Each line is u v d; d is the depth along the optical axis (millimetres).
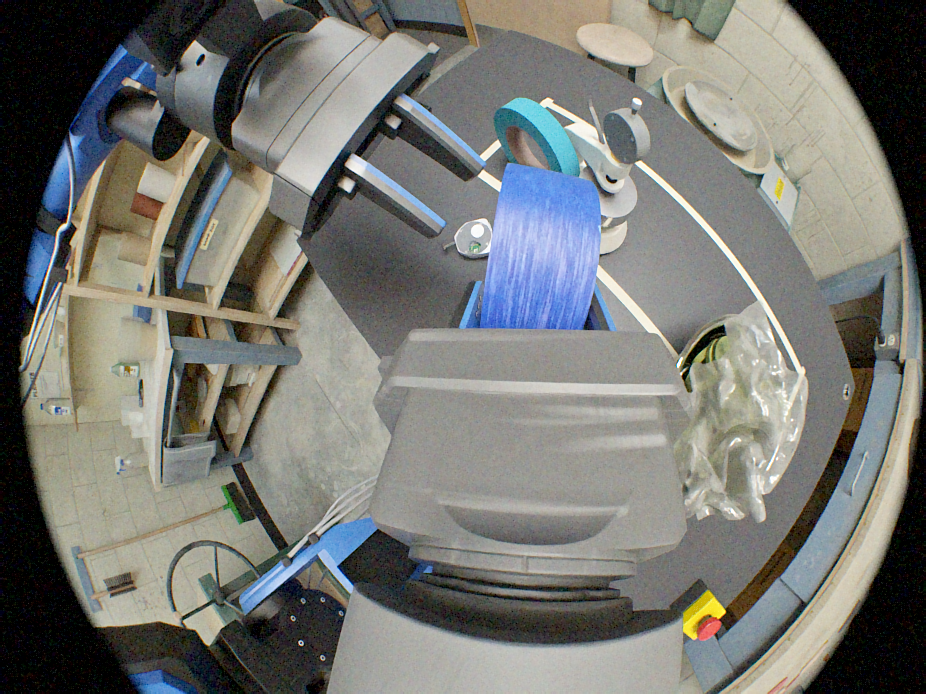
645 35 503
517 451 64
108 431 548
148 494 666
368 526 300
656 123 283
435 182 365
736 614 382
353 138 92
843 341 447
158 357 556
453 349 88
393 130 110
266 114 71
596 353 78
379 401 92
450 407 76
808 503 354
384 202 123
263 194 726
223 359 841
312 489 1285
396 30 1345
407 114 103
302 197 91
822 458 179
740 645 180
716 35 256
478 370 80
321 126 82
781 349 230
